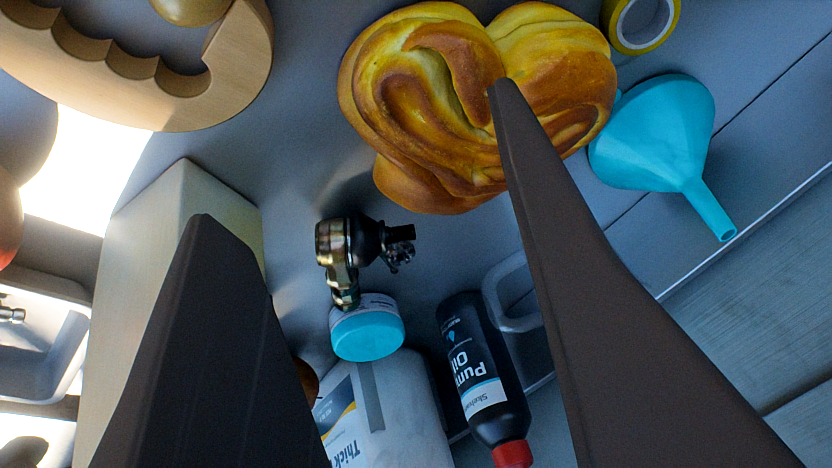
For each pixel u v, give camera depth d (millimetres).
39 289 313
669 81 331
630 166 353
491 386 414
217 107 258
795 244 345
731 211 370
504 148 54
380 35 251
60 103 236
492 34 268
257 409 75
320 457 84
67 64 220
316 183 341
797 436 309
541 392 480
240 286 79
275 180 331
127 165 295
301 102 294
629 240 433
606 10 284
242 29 225
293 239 375
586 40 270
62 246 326
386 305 436
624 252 434
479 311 461
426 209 326
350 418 464
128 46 243
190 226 75
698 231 387
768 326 348
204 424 65
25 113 253
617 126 344
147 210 293
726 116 383
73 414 502
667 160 336
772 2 310
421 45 245
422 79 252
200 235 75
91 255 339
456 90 259
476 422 408
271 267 391
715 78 350
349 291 392
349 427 462
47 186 289
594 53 267
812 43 344
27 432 495
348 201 360
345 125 313
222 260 77
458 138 282
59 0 218
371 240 348
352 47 266
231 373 72
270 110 293
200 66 262
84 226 319
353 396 468
